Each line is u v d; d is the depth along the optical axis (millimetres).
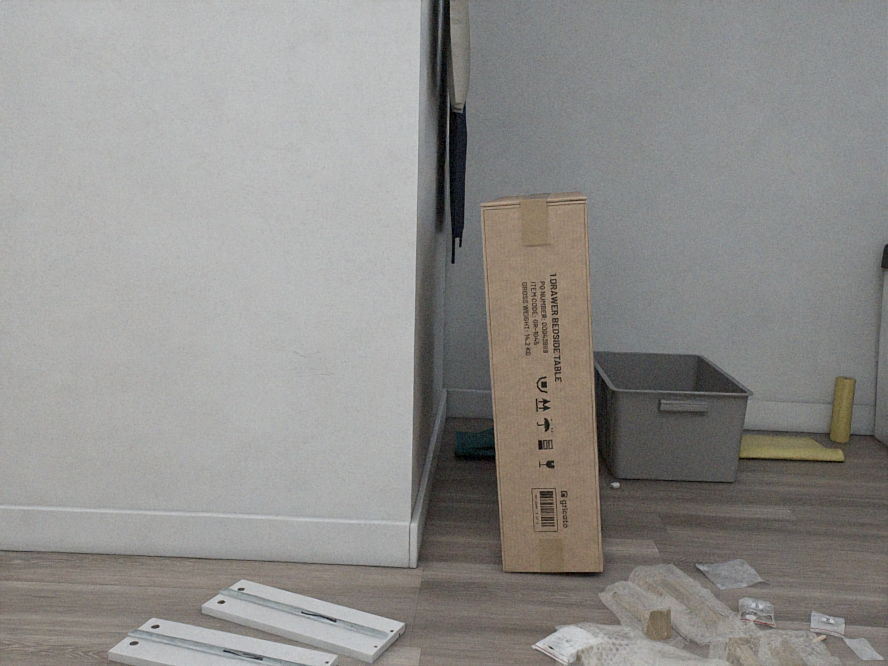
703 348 2811
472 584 1716
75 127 1679
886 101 2649
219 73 1645
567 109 2708
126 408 1771
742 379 2821
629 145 2716
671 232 2754
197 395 1758
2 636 1499
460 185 2272
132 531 1800
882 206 2702
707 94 2676
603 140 2718
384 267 1689
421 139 1721
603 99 2697
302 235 1688
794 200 2715
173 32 1637
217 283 1715
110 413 1775
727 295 2777
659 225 2752
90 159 1688
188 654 1424
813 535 2005
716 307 2786
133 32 1641
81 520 1802
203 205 1690
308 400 1745
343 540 1776
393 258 1685
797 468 2468
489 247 1664
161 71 1651
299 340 1725
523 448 1722
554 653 1478
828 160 2688
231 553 1795
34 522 1809
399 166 1654
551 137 2726
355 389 1735
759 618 1600
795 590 1734
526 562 1762
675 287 2783
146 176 1687
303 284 1705
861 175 2690
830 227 2722
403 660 1445
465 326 2846
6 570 1738
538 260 1655
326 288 1703
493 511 2090
